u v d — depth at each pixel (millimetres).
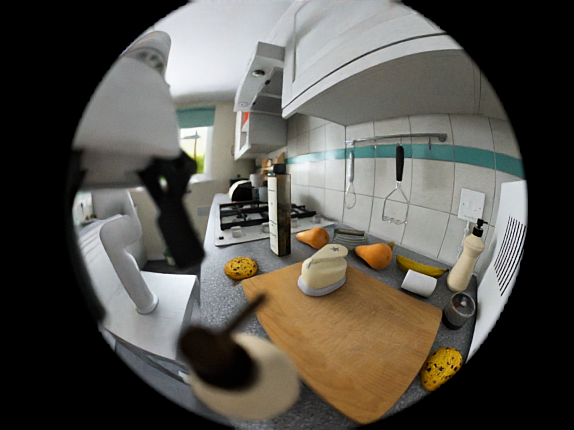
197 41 340
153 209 1328
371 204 515
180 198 64
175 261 65
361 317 158
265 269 326
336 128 614
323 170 746
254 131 932
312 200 865
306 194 915
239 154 1321
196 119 1381
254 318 182
